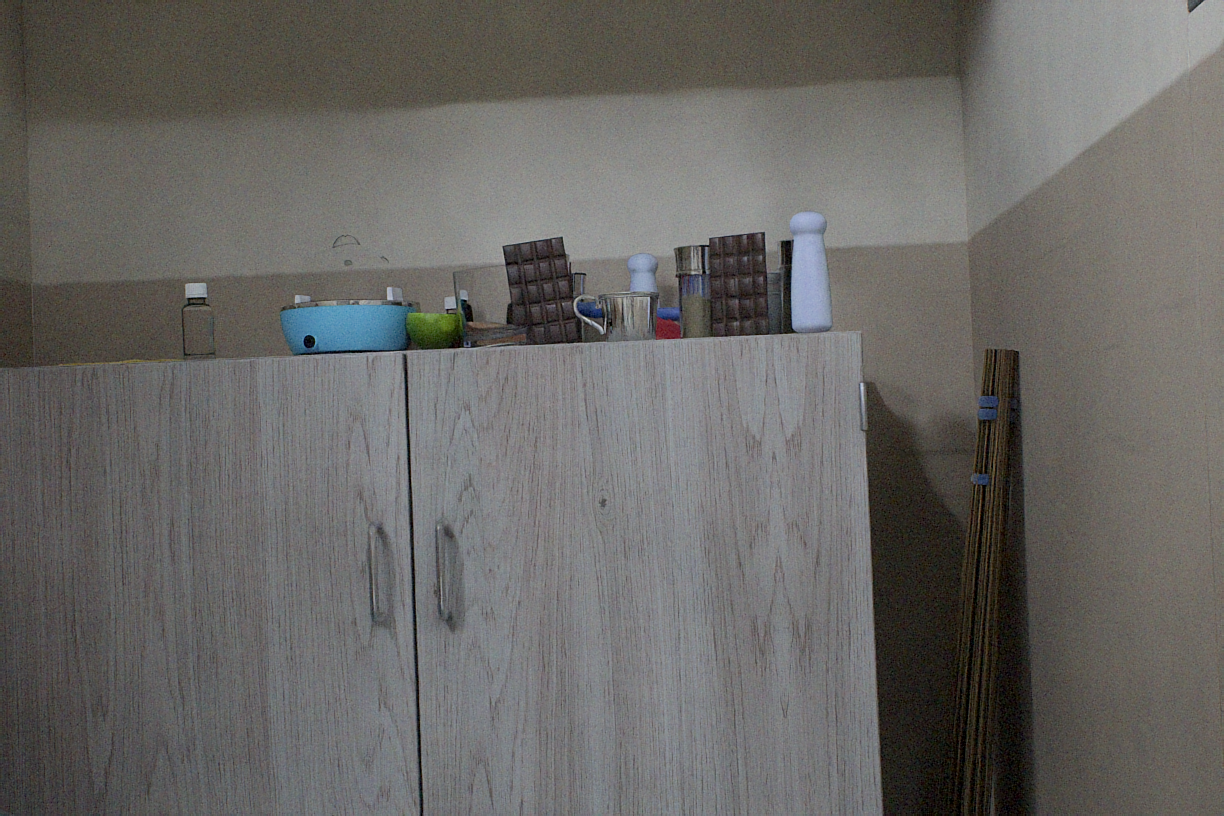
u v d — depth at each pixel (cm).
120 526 176.5
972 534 183.5
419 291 221.5
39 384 177.4
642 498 173.0
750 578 172.1
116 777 175.9
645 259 210.7
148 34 224.6
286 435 175.6
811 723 171.4
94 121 224.8
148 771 175.7
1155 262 127.7
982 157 203.2
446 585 174.1
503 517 173.9
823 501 171.8
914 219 217.5
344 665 174.6
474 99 221.6
